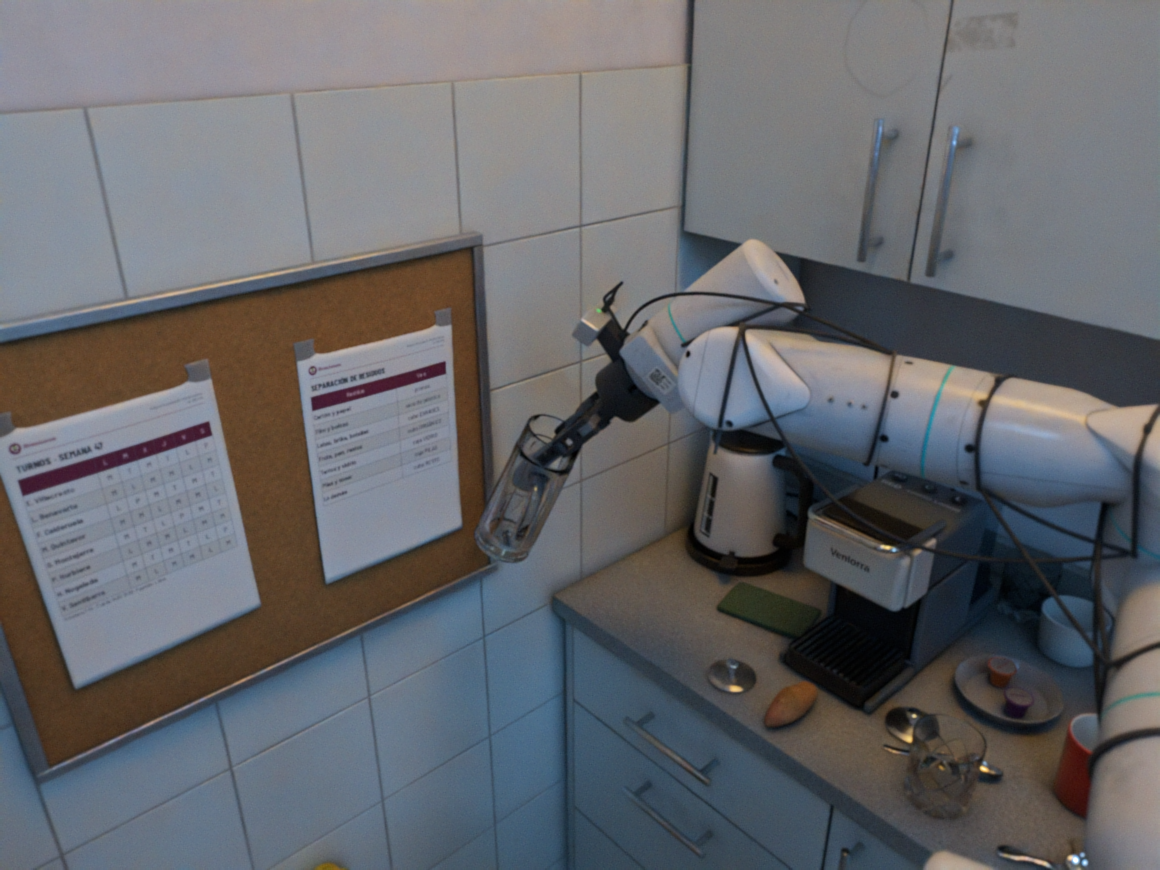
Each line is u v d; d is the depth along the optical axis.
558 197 1.232
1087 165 0.957
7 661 0.925
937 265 1.112
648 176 1.331
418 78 1.049
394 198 1.069
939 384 0.792
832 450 0.856
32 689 0.958
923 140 1.080
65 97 0.825
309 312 1.029
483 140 1.124
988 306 1.429
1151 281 0.943
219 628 1.083
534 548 1.426
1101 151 0.943
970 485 0.795
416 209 1.093
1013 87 0.989
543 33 1.142
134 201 0.884
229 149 0.927
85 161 0.845
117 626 0.995
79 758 1.011
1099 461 0.719
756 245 0.988
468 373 1.209
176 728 1.103
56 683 0.973
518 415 1.312
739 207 1.310
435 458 1.218
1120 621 0.693
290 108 0.955
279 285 0.989
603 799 1.593
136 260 0.902
